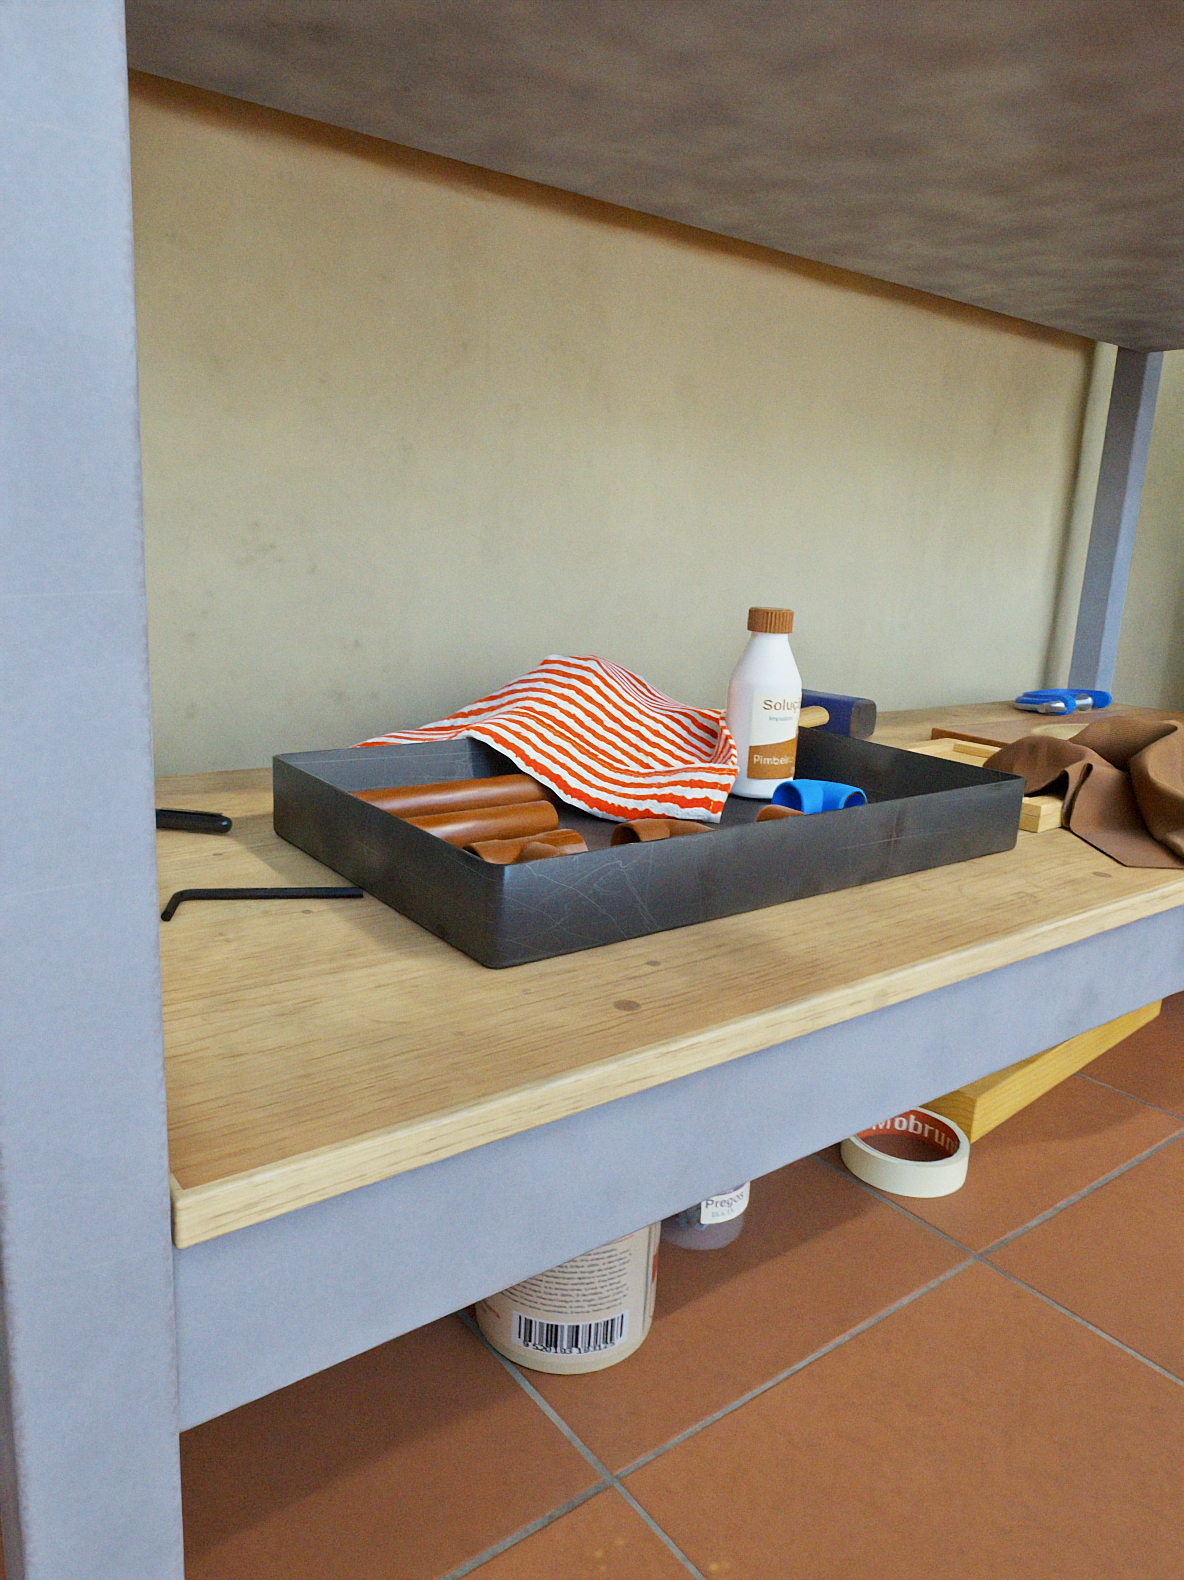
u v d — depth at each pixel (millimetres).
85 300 253
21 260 244
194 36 631
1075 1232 737
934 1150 828
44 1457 306
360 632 949
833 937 558
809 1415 570
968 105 671
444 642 1001
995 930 581
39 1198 290
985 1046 594
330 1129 359
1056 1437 565
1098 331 1323
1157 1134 868
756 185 844
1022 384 1446
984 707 1406
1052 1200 771
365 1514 500
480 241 941
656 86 667
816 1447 551
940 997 556
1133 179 786
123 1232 306
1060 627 1626
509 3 571
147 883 290
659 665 1164
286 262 847
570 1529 498
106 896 284
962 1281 681
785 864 596
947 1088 579
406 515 952
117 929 287
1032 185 811
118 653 273
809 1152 515
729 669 1229
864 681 1376
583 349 1026
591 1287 575
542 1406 568
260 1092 380
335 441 900
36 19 236
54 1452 307
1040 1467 546
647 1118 442
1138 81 625
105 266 254
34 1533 308
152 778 286
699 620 1186
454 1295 399
